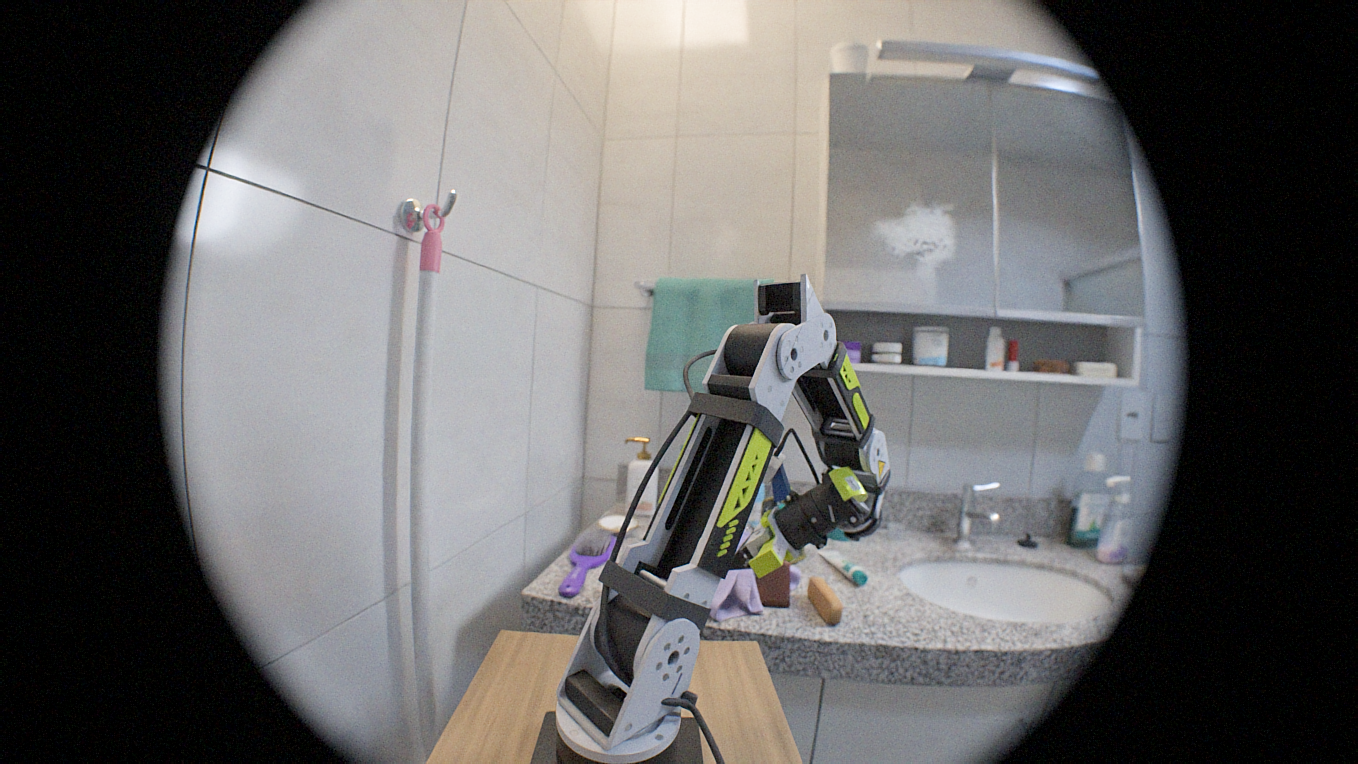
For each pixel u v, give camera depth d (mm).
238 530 334
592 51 1048
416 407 518
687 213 1125
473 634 701
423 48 516
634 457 1144
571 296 1036
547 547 978
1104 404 934
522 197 796
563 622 646
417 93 519
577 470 1131
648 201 1145
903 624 612
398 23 467
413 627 520
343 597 450
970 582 871
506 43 694
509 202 756
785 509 571
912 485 1019
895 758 573
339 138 419
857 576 728
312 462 417
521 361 831
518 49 731
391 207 502
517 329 810
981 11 986
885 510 1010
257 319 354
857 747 584
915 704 571
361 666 467
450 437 640
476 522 710
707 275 1114
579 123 1013
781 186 1083
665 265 1134
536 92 809
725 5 1112
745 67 1101
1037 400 969
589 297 1146
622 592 323
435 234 522
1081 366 872
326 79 389
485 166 679
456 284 635
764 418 367
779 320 482
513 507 826
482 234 687
